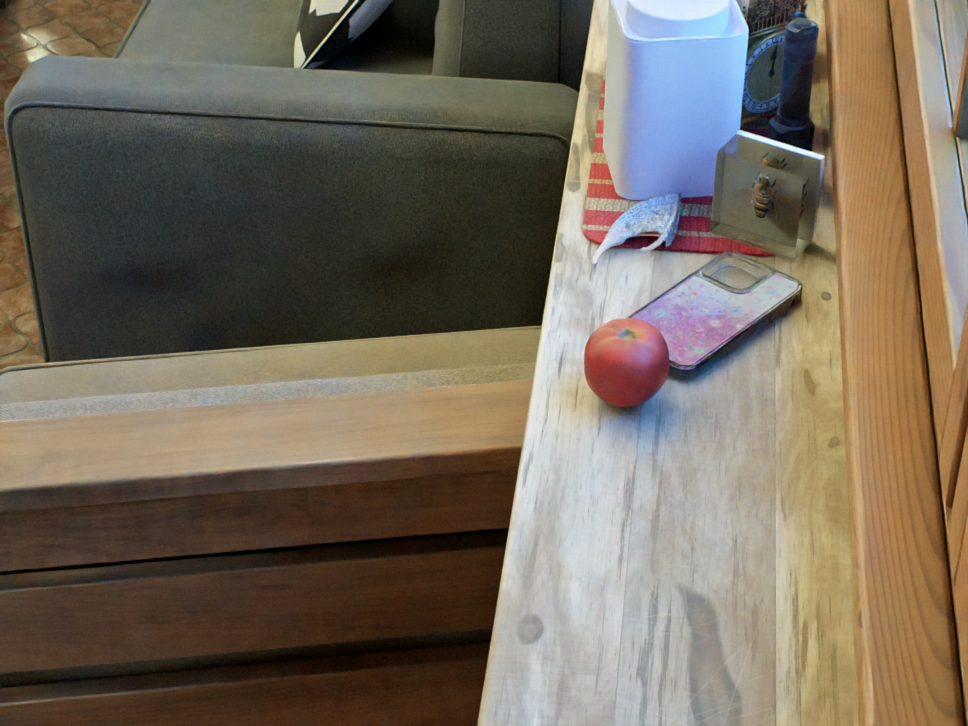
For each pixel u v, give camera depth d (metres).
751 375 1.433
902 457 1.231
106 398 1.686
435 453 1.561
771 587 1.253
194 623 1.671
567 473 1.344
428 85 2.556
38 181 2.598
